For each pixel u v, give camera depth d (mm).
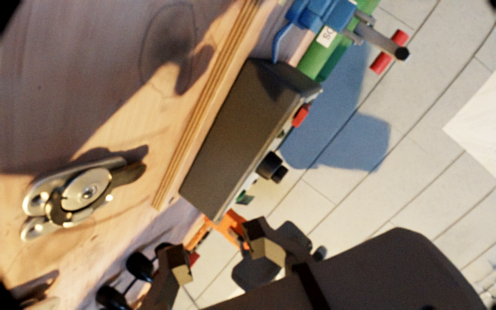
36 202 102
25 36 60
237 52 159
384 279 100
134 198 198
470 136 507
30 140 84
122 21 87
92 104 101
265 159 211
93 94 98
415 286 95
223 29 149
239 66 175
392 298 92
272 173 210
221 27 145
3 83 62
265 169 211
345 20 212
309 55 360
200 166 218
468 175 534
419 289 94
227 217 564
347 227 695
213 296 1030
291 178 715
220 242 907
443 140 535
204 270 995
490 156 500
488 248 559
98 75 94
